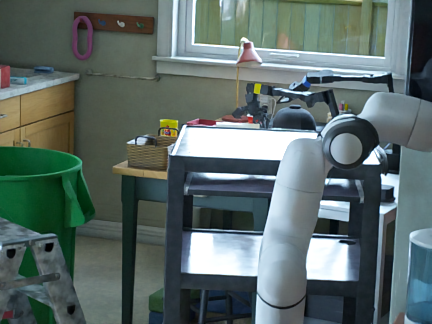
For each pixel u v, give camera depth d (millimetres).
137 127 6757
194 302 5356
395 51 6312
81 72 6806
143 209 6830
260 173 3874
